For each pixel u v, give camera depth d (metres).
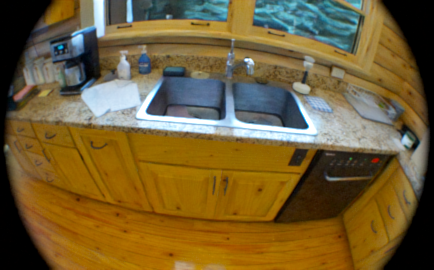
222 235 1.275
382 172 0.929
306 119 0.851
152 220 1.303
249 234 1.292
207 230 1.298
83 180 1.060
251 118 1.149
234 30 1.003
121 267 0.960
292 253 1.160
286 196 1.043
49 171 1.063
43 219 1.018
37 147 0.881
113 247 1.064
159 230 1.249
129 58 1.107
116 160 0.891
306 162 0.853
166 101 1.127
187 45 1.104
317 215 1.211
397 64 0.962
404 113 1.086
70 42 0.653
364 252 0.859
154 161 0.906
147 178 0.966
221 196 1.043
